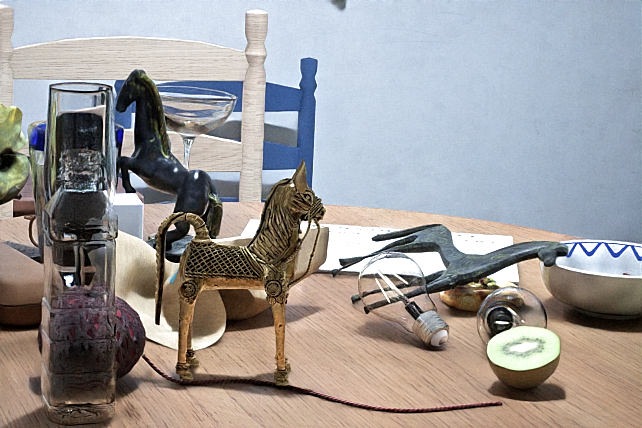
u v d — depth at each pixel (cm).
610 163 352.9
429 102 333.1
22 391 117.3
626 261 152.5
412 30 328.0
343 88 325.2
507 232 178.9
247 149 233.6
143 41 226.7
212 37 312.6
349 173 330.0
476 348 133.6
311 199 119.1
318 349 131.3
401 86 329.9
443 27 330.5
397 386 122.6
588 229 354.6
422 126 333.7
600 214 354.9
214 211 147.8
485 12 333.3
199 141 232.2
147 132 148.7
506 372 121.2
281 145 308.8
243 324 137.5
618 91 349.6
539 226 349.8
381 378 124.4
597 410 119.0
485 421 115.5
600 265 153.0
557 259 151.1
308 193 119.0
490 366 122.7
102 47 225.3
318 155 326.5
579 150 349.3
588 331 140.2
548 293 152.8
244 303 137.2
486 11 333.3
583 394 122.6
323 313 142.2
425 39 329.5
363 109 327.9
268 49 317.4
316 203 119.2
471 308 144.7
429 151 335.7
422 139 334.4
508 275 157.1
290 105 307.6
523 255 144.1
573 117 346.9
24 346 128.3
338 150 327.9
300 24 318.7
